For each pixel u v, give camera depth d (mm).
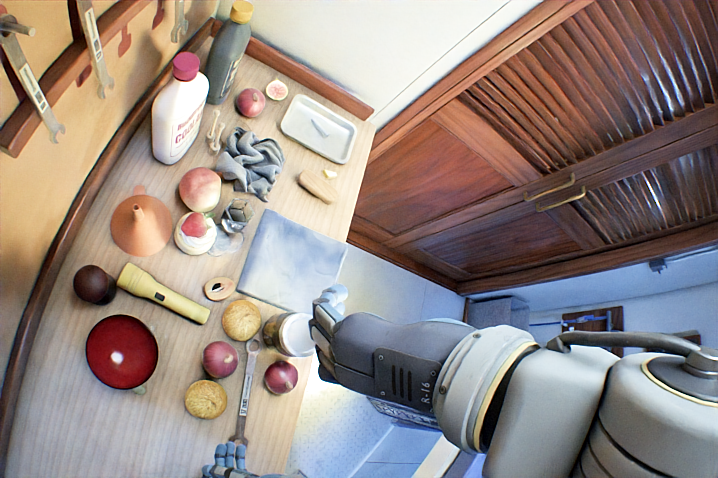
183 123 479
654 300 1442
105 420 416
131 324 464
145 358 467
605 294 1623
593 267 1382
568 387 96
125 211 489
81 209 448
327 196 717
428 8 586
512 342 132
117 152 511
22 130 199
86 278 383
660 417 60
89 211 487
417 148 1133
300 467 1206
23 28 127
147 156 566
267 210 665
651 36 505
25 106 201
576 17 557
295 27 700
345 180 797
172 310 530
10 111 189
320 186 714
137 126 553
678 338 77
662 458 55
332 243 720
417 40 665
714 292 1119
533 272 1701
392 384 166
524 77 756
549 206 1135
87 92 317
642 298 1516
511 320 2091
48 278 395
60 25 199
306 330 517
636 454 63
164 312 522
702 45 438
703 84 516
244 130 680
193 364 524
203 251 563
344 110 855
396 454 1643
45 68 212
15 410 331
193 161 614
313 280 683
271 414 569
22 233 287
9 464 291
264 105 687
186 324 537
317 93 818
